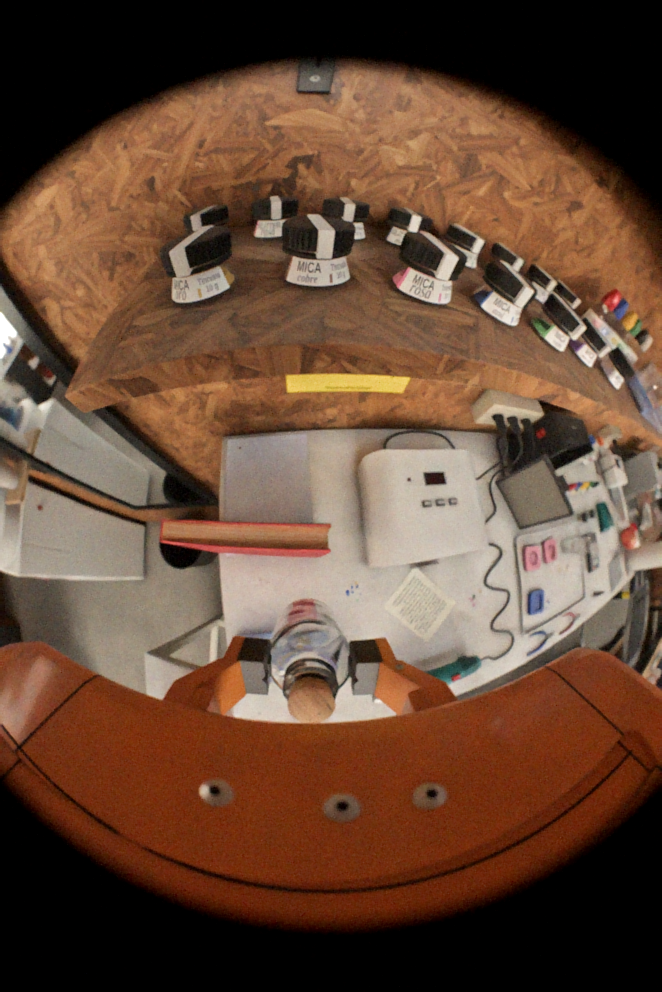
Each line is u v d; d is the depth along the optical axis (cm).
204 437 49.2
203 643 111.3
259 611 41.0
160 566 119.8
